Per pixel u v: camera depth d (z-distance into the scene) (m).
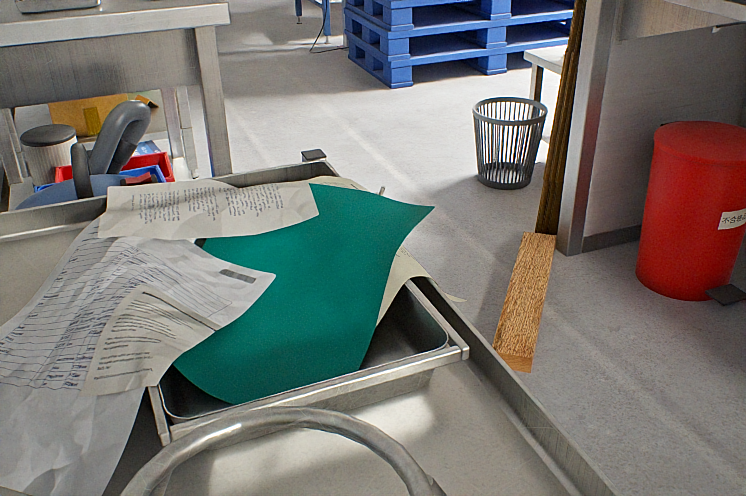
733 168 1.732
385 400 0.538
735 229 1.836
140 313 0.559
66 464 0.482
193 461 0.489
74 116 2.496
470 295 1.985
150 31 1.262
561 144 2.092
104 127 1.222
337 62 4.026
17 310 0.650
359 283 0.623
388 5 3.408
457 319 0.584
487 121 2.434
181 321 0.568
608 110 1.952
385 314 0.622
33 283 0.689
